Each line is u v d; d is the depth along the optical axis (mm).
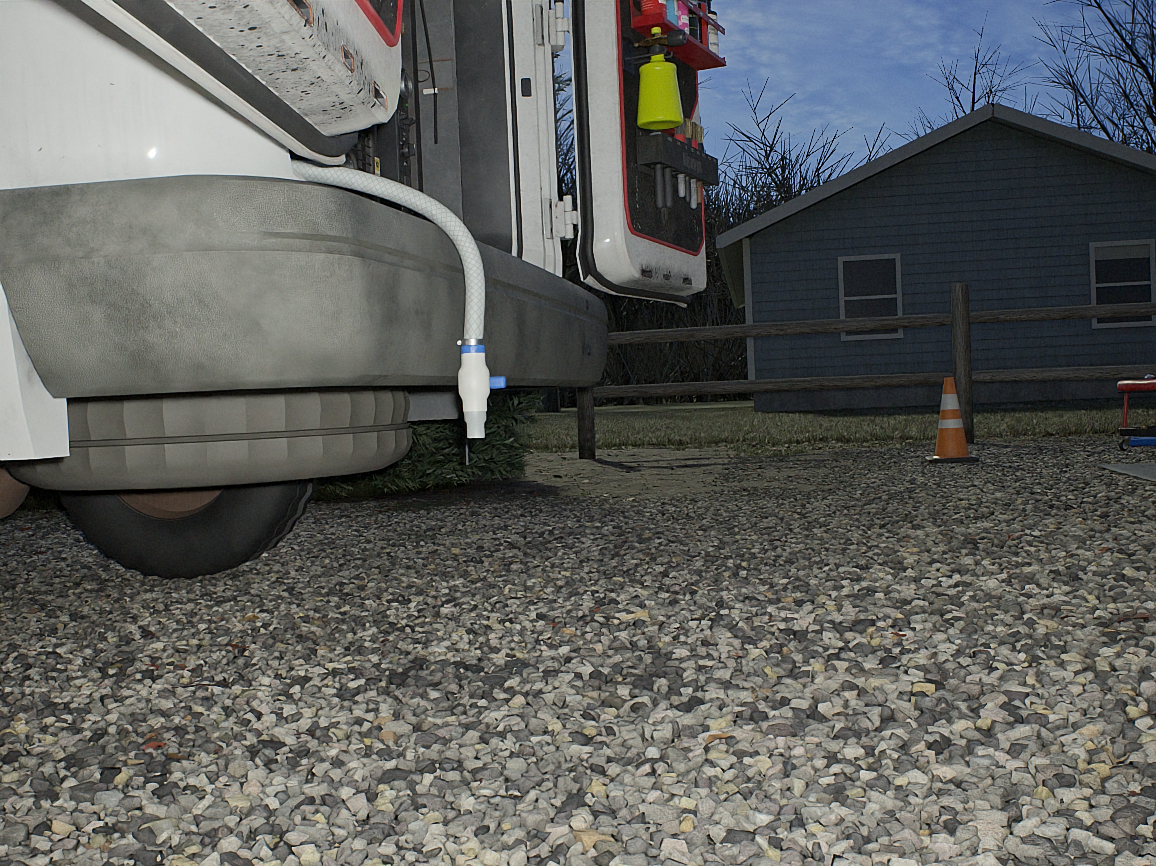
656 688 1866
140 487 2000
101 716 1810
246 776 1488
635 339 8879
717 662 1972
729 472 6574
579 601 2681
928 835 1236
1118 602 2408
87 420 1959
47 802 1400
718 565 3092
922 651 2005
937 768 1387
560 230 3021
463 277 1722
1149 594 2420
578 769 1478
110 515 3232
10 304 1290
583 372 2683
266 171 1389
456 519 4625
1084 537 3303
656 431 13409
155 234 1243
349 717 1748
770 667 1934
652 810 1299
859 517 4131
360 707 1793
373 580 3084
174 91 1314
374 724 1715
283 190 1275
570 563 3271
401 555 3597
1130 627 2122
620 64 3017
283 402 2010
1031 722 1572
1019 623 2201
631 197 3060
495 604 2649
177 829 1326
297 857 1229
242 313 1278
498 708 1770
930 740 1499
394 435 2218
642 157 3096
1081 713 1595
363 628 2469
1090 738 1530
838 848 1169
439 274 1618
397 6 1320
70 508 3265
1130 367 8262
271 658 2183
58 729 1744
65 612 2824
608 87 3012
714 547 3501
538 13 2975
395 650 2240
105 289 1270
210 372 1316
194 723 1741
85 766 1564
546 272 2264
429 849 1216
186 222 1238
